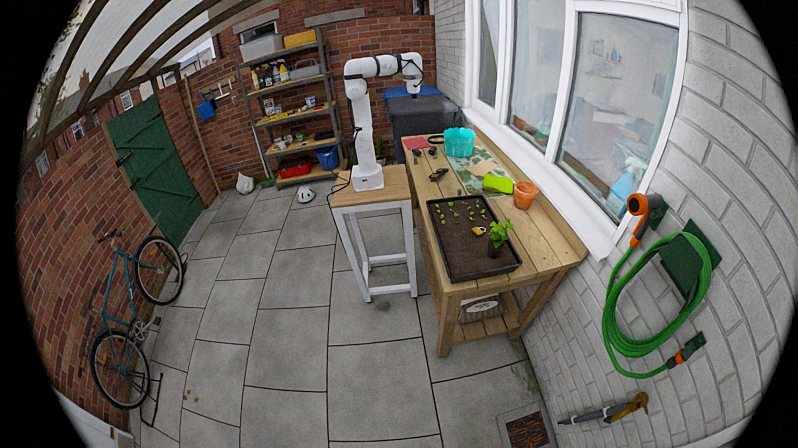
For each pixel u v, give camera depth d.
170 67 1.598
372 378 1.190
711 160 0.219
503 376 1.138
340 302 1.594
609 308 0.555
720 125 0.167
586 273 0.742
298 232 2.169
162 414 0.686
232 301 1.571
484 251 0.769
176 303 1.489
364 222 2.225
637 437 0.304
